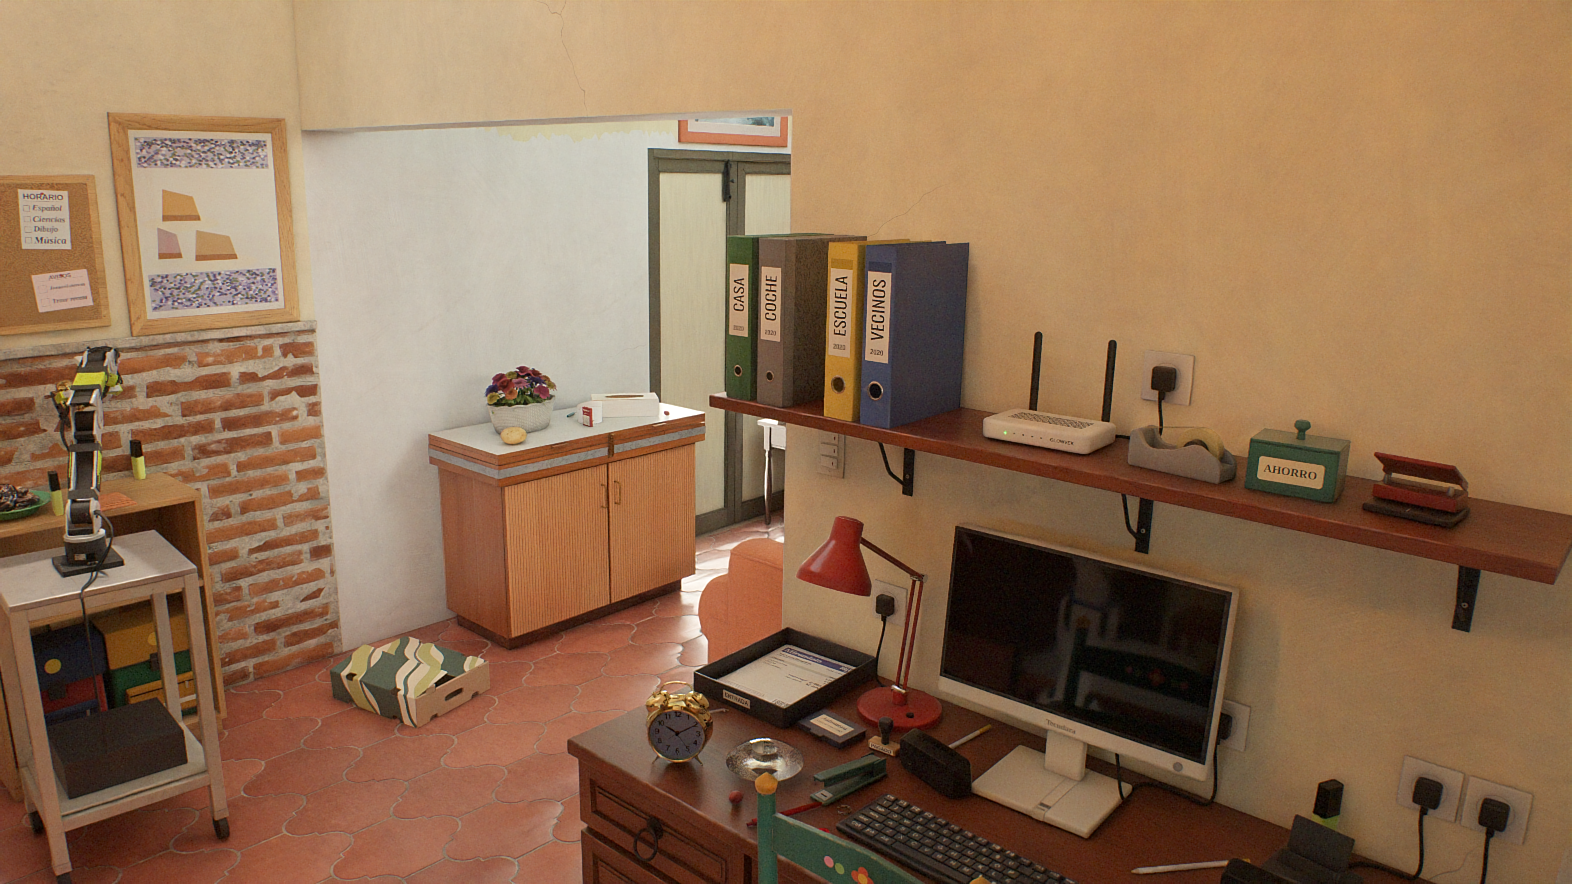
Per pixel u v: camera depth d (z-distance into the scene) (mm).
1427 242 1514
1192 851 1717
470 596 4239
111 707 3320
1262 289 1677
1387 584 1624
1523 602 1505
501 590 4080
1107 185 1817
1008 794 1844
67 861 2663
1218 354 1740
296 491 3871
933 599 2204
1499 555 1284
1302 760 1754
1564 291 1414
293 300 3730
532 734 3546
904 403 1909
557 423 4385
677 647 4230
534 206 4428
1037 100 1875
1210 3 1655
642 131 4780
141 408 3433
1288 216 1633
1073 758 1883
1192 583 1698
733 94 2338
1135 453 1659
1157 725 1753
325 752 3401
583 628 4389
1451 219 1489
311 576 3969
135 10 3225
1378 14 1505
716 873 1830
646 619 4499
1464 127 1459
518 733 3551
